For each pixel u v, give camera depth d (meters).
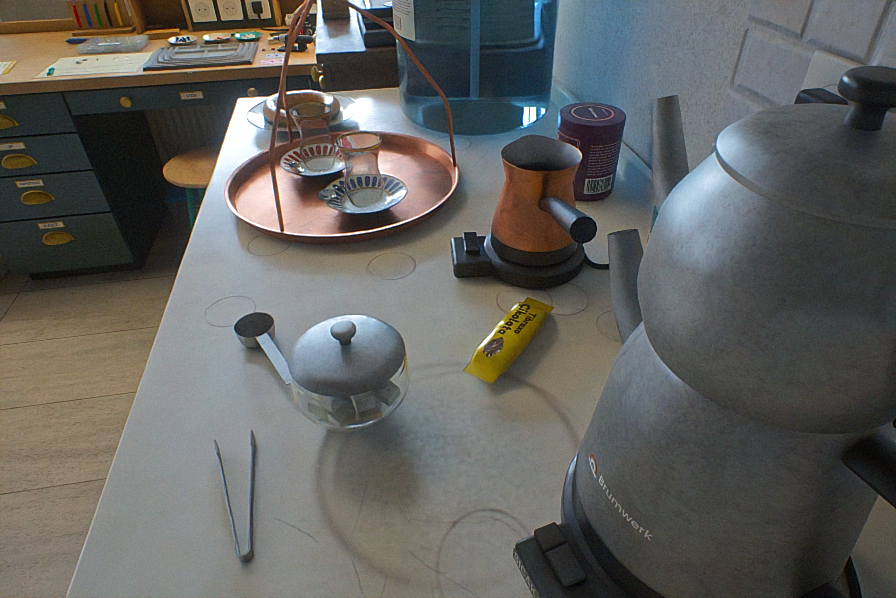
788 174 0.207
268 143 0.940
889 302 0.198
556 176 0.555
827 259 0.202
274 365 0.504
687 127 0.687
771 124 0.231
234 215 0.753
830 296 0.202
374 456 0.449
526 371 0.520
